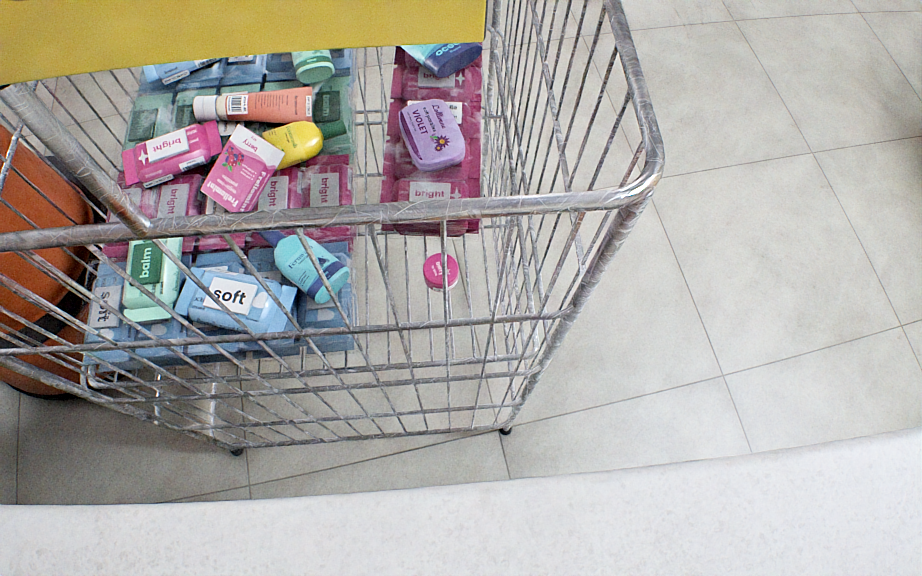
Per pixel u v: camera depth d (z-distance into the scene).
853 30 1.444
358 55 1.321
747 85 1.331
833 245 1.157
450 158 0.569
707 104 1.299
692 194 1.194
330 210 0.247
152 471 0.928
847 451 0.236
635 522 0.223
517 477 0.950
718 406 1.010
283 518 0.219
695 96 1.308
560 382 1.019
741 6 1.451
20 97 0.158
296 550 0.214
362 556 0.214
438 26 0.155
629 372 1.031
